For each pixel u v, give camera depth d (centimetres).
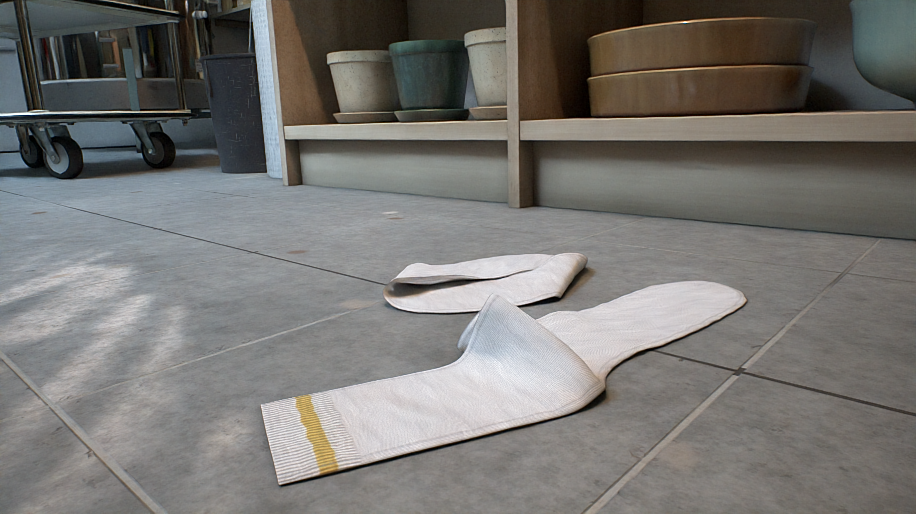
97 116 142.2
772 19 61.8
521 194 77.7
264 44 121.8
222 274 48.9
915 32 52.9
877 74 58.4
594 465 20.9
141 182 130.4
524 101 75.8
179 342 33.9
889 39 55.2
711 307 36.0
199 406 26.2
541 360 26.2
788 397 25.3
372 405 25.2
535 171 78.7
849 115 52.2
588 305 38.1
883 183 53.7
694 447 21.8
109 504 19.6
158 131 169.7
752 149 60.5
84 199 102.9
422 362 30.1
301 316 37.8
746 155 61.0
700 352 30.2
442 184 90.4
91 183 131.8
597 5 85.3
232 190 109.3
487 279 44.9
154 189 115.3
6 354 33.0
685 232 59.5
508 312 27.2
